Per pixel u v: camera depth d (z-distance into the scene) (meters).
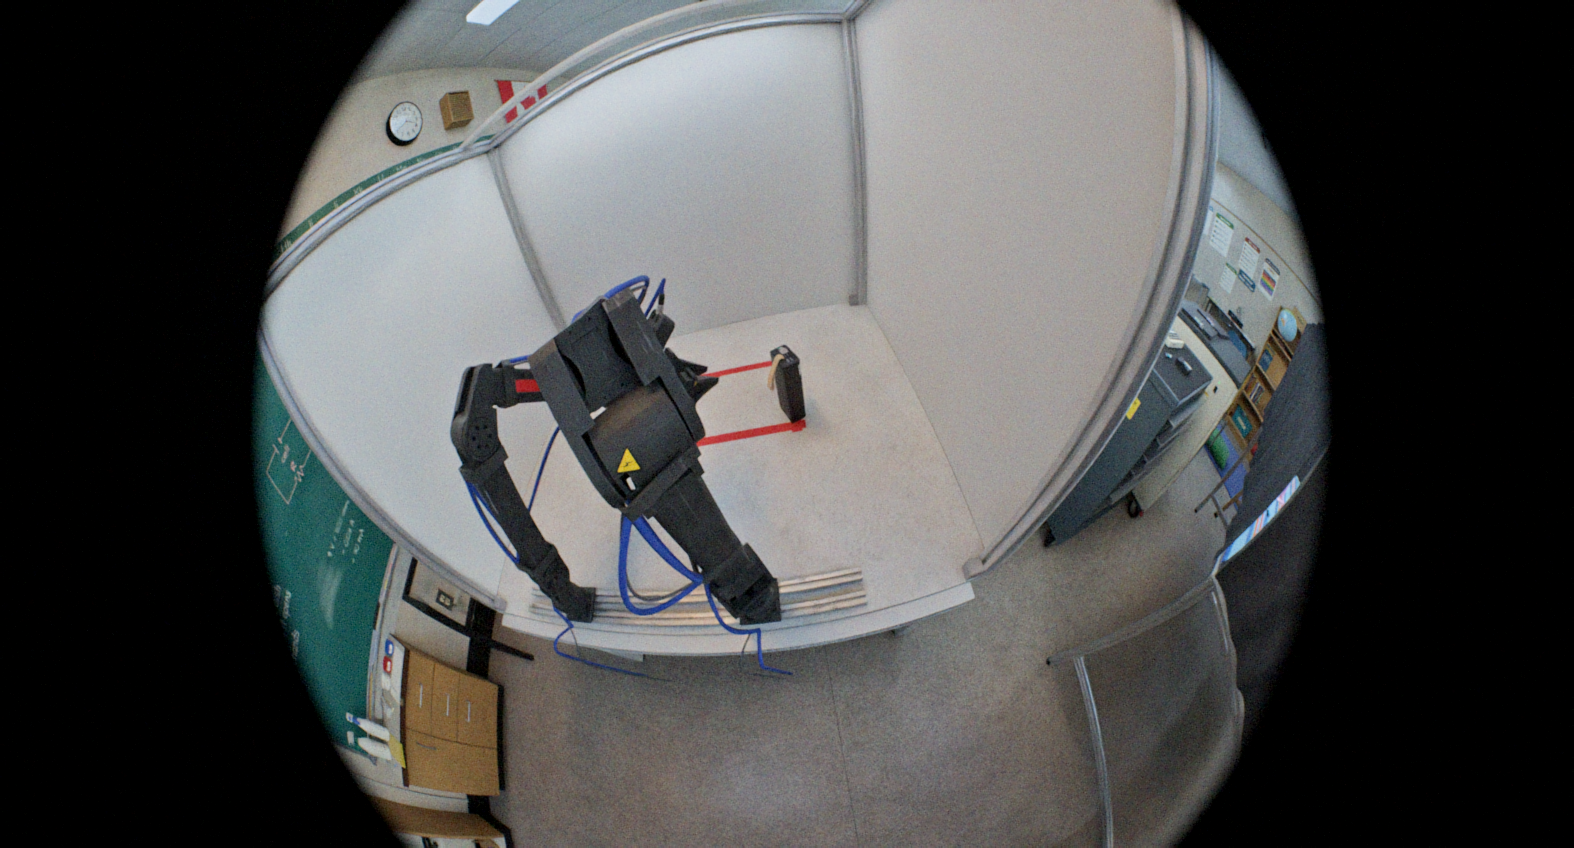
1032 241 0.264
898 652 0.980
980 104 0.244
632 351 0.183
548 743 0.708
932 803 0.562
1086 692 0.517
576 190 0.656
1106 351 0.195
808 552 0.541
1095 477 0.752
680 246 0.862
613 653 0.856
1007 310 0.350
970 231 0.384
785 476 0.650
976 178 0.324
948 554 0.495
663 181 0.713
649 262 0.876
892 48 0.354
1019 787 0.484
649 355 0.189
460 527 0.433
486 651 0.924
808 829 0.571
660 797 0.645
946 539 0.513
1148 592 0.728
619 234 0.791
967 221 0.383
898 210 0.616
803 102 0.610
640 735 0.819
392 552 0.511
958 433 0.559
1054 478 0.277
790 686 0.954
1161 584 0.706
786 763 0.759
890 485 0.603
